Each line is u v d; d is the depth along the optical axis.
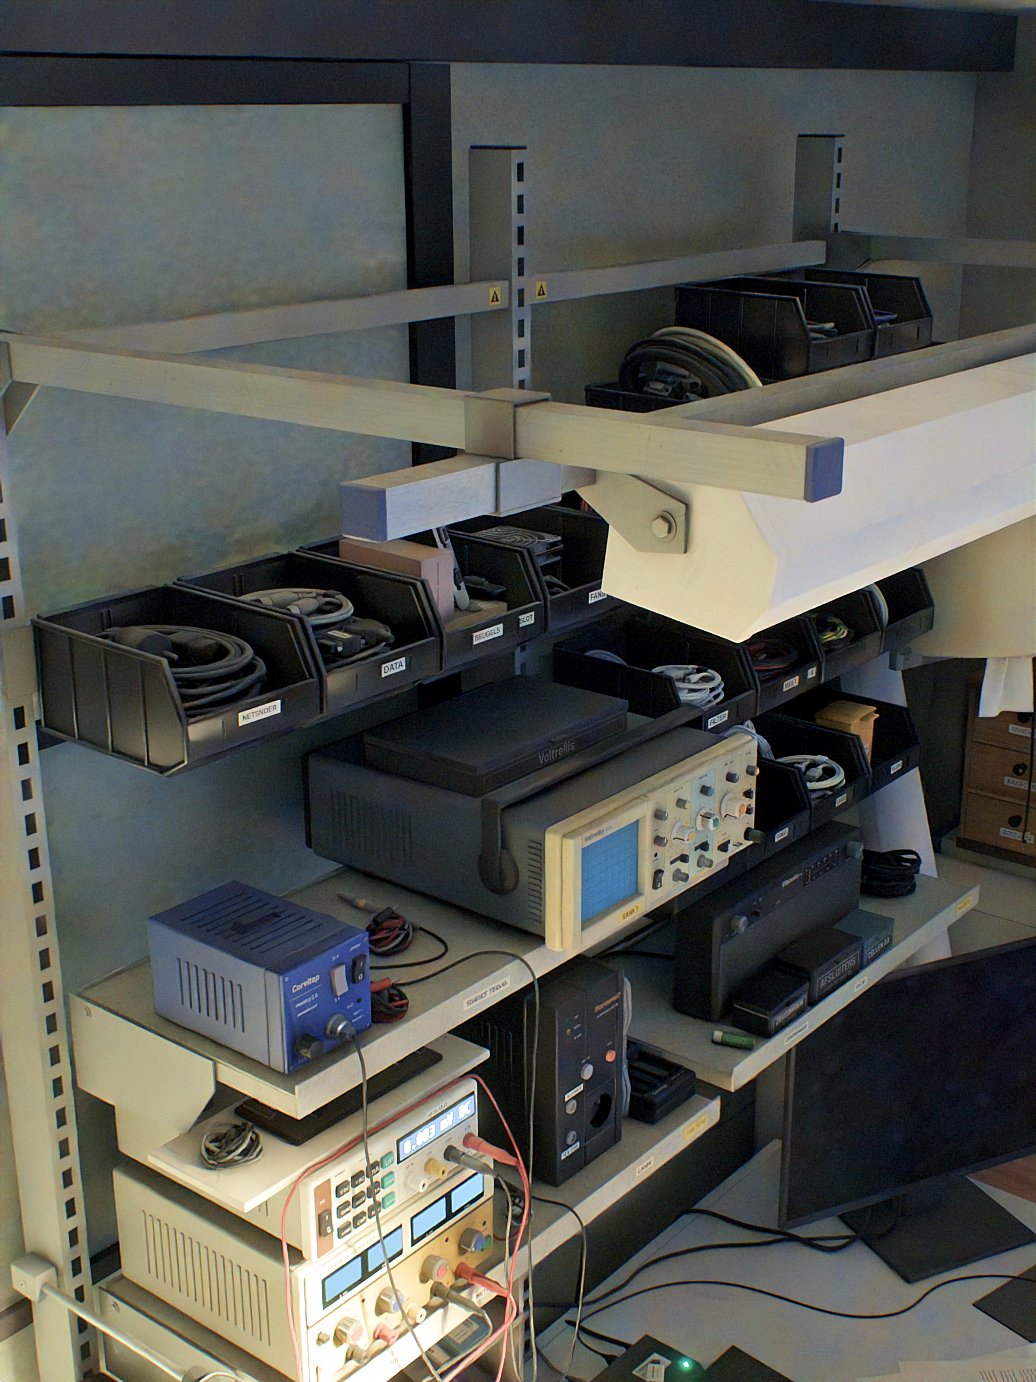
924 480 1.243
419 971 1.651
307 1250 1.524
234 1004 1.483
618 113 2.183
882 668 2.811
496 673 2.067
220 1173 1.506
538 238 2.111
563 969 1.877
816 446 0.939
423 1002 1.594
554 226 2.130
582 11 1.994
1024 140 2.883
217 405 1.229
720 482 0.982
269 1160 1.524
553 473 1.103
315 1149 1.540
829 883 2.312
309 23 1.684
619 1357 2.320
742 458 0.969
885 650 2.339
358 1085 1.626
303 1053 1.459
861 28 2.471
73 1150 1.660
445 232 1.908
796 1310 2.467
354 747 1.840
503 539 1.862
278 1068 1.467
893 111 2.713
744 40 2.254
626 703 1.874
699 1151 2.898
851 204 2.670
